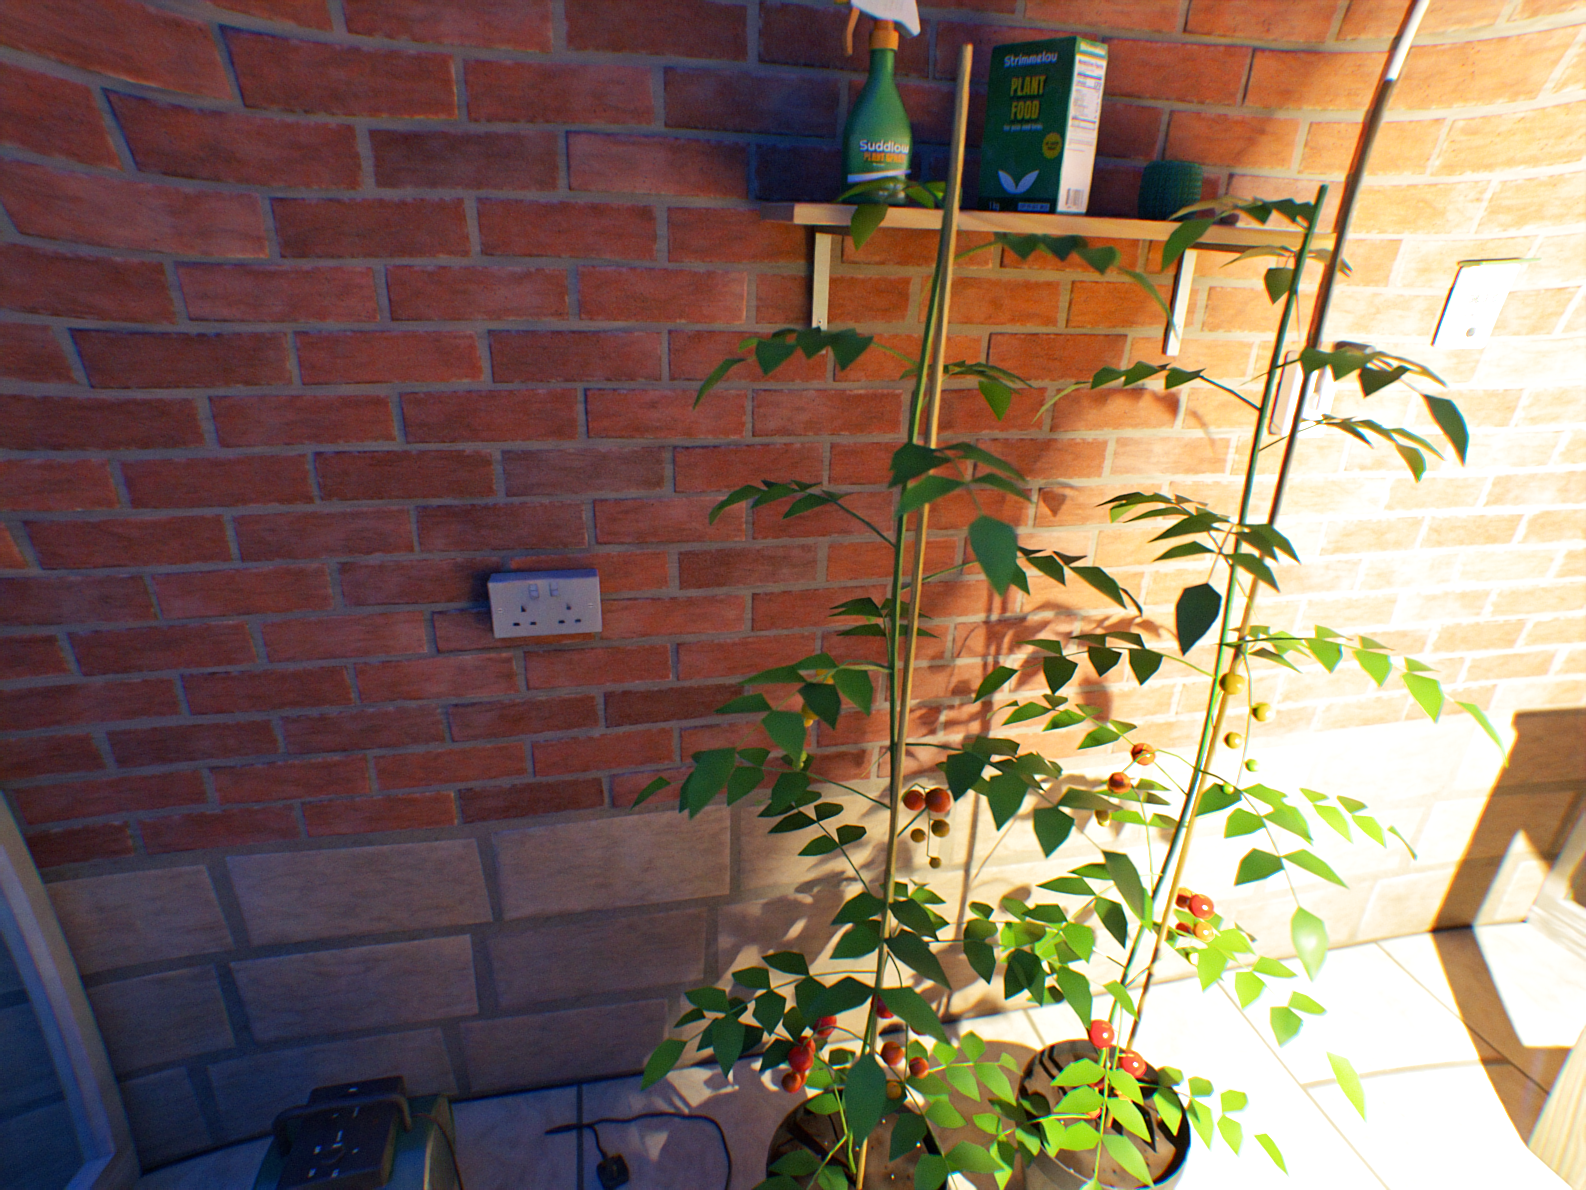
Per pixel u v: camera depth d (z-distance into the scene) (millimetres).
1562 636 1759
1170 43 1129
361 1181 1191
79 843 1244
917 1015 831
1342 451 1454
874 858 1592
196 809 1265
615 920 1518
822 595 1348
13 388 1011
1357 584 1584
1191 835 1143
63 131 934
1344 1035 1807
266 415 1073
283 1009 1439
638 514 1229
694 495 1239
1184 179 1067
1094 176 1178
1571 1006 1935
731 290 1137
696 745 1406
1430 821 1918
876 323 1198
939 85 1092
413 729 1287
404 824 1347
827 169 1102
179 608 1142
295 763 1267
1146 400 1334
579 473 1189
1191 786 1127
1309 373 814
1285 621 1576
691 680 1360
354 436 1107
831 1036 1762
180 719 1206
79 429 1036
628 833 1446
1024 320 1241
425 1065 1559
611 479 1202
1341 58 1186
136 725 1195
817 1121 1379
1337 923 1991
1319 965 847
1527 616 1719
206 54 927
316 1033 1475
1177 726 1621
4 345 994
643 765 1403
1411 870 1978
